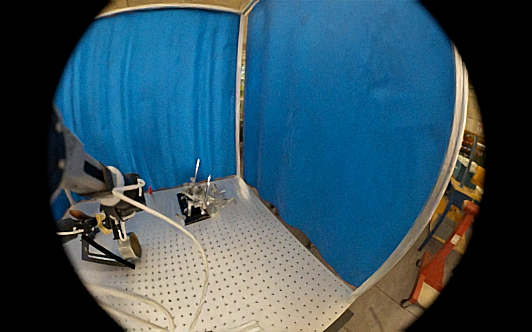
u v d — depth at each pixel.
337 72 0.289
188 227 0.488
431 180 0.135
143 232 0.402
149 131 0.593
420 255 0.750
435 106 0.112
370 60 0.203
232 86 0.757
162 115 0.596
